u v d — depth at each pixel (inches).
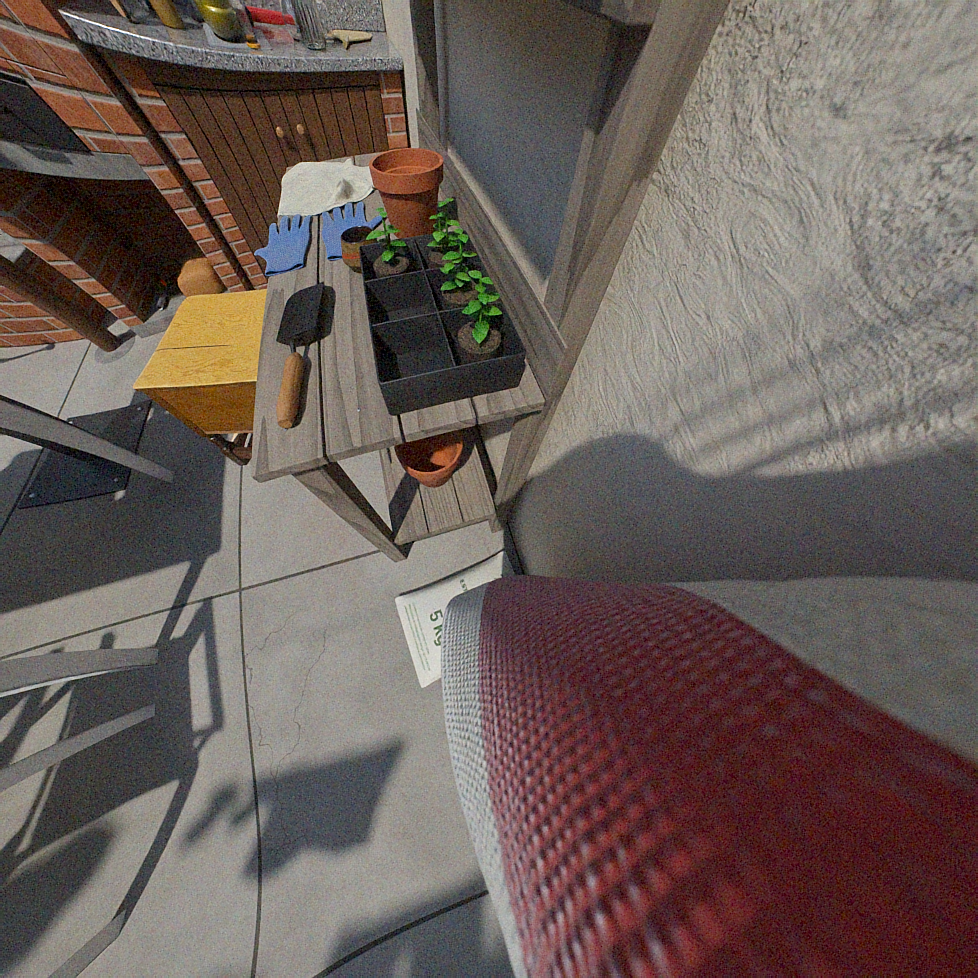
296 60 35.91
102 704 33.17
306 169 26.80
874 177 4.83
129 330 59.88
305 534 43.93
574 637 5.10
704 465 10.45
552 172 14.09
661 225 9.27
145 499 44.40
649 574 15.20
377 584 41.84
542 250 17.59
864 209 4.95
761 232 6.46
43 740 31.70
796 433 6.98
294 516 44.87
